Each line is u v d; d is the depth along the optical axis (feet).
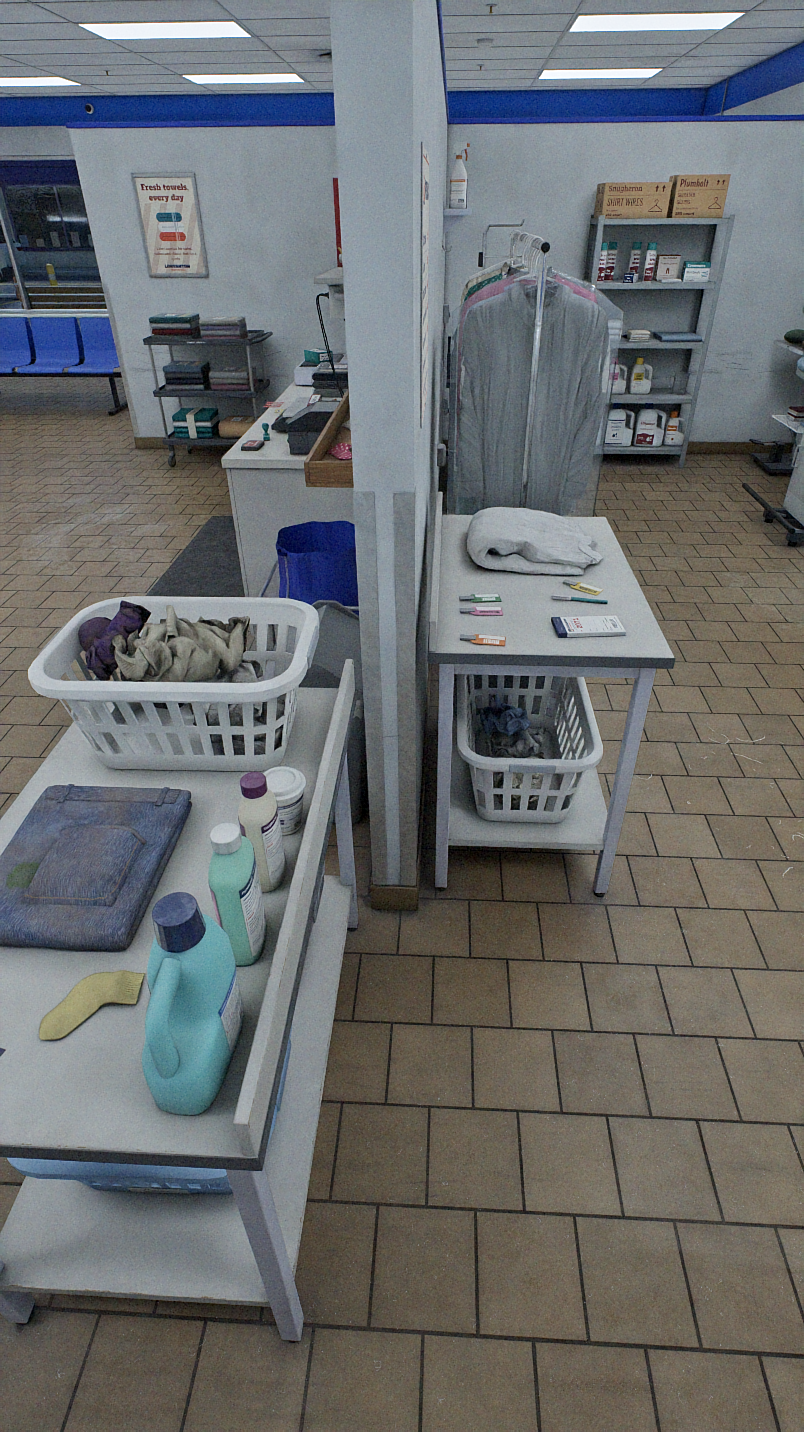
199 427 18.833
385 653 5.382
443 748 6.143
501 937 6.715
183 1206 4.339
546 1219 4.839
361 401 4.380
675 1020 6.021
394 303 4.074
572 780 7.458
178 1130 2.836
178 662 4.252
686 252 17.306
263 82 25.301
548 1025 5.989
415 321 4.342
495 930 6.781
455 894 7.140
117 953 3.514
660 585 12.974
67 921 3.503
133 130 16.512
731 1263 4.632
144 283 18.254
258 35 18.623
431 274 7.270
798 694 10.047
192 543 14.664
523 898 7.094
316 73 23.824
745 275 17.511
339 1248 4.709
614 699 9.965
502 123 16.095
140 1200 4.366
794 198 16.611
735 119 15.842
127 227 17.589
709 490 17.333
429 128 5.804
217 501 16.842
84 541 14.835
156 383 17.954
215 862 3.155
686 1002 6.157
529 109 27.705
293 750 4.829
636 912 6.947
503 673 5.718
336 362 13.495
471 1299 4.485
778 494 17.067
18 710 9.813
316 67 22.826
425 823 7.968
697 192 15.692
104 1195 4.389
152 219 17.446
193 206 17.255
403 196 3.790
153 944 2.772
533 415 7.950
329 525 9.185
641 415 18.462
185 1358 4.261
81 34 18.413
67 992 3.339
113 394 24.136
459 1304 4.465
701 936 6.714
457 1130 5.309
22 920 3.512
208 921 2.852
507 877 7.318
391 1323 4.391
